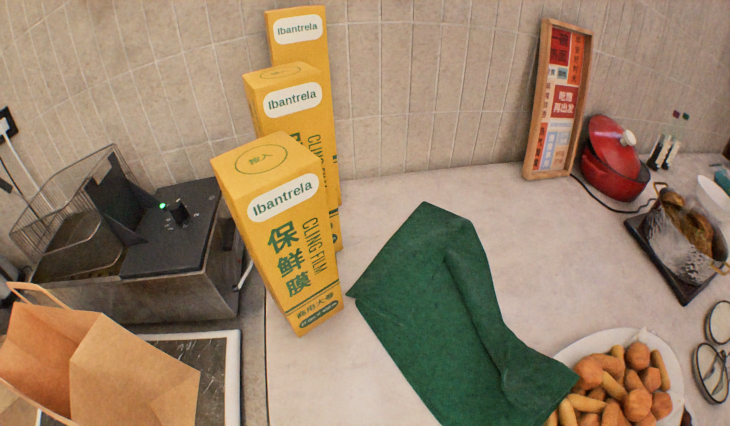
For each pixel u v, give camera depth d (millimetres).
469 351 406
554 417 282
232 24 429
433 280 507
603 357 324
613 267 501
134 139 522
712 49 520
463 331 432
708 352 291
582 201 664
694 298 399
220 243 520
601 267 504
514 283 496
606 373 303
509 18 501
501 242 571
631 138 610
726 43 480
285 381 382
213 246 483
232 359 459
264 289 606
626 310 421
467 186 708
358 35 498
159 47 412
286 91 325
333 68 537
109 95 434
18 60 266
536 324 432
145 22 369
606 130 665
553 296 468
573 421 266
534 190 697
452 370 386
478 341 417
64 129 434
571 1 467
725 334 298
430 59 555
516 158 793
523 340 413
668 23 477
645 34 518
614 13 480
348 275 524
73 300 411
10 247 565
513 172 756
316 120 372
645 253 519
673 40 521
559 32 517
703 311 368
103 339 235
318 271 369
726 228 551
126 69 415
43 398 212
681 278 418
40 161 450
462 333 429
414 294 478
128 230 424
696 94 698
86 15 300
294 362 405
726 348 279
